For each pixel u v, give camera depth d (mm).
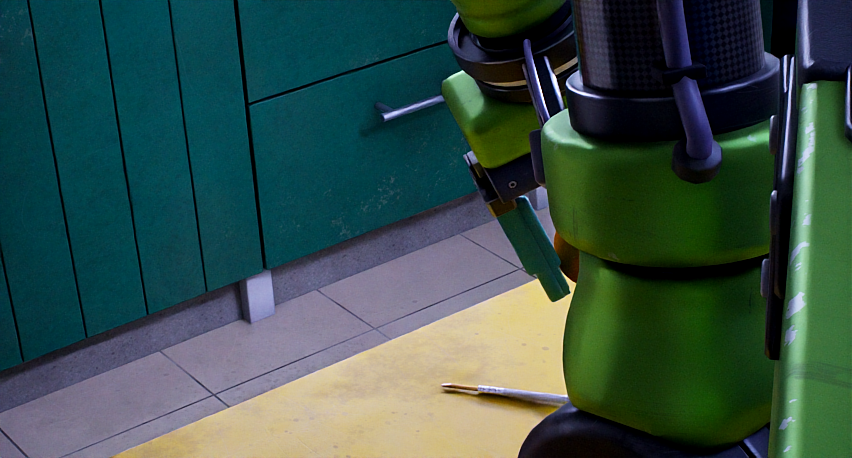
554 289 856
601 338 492
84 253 2161
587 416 503
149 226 2204
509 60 750
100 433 2181
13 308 2129
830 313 168
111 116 2105
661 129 460
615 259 470
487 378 969
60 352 2247
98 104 2087
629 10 455
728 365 478
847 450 148
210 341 2364
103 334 2278
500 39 759
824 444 149
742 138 456
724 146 453
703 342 478
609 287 486
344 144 2345
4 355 2147
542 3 746
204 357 2329
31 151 2057
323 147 2325
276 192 2307
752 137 456
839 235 181
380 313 2411
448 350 996
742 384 478
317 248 2389
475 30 760
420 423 934
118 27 2062
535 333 1008
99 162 2121
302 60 2246
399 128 2392
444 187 2488
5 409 2229
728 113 459
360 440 922
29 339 2161
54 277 2147
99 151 2115
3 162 2039
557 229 490
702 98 456
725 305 476
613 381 488
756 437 498
